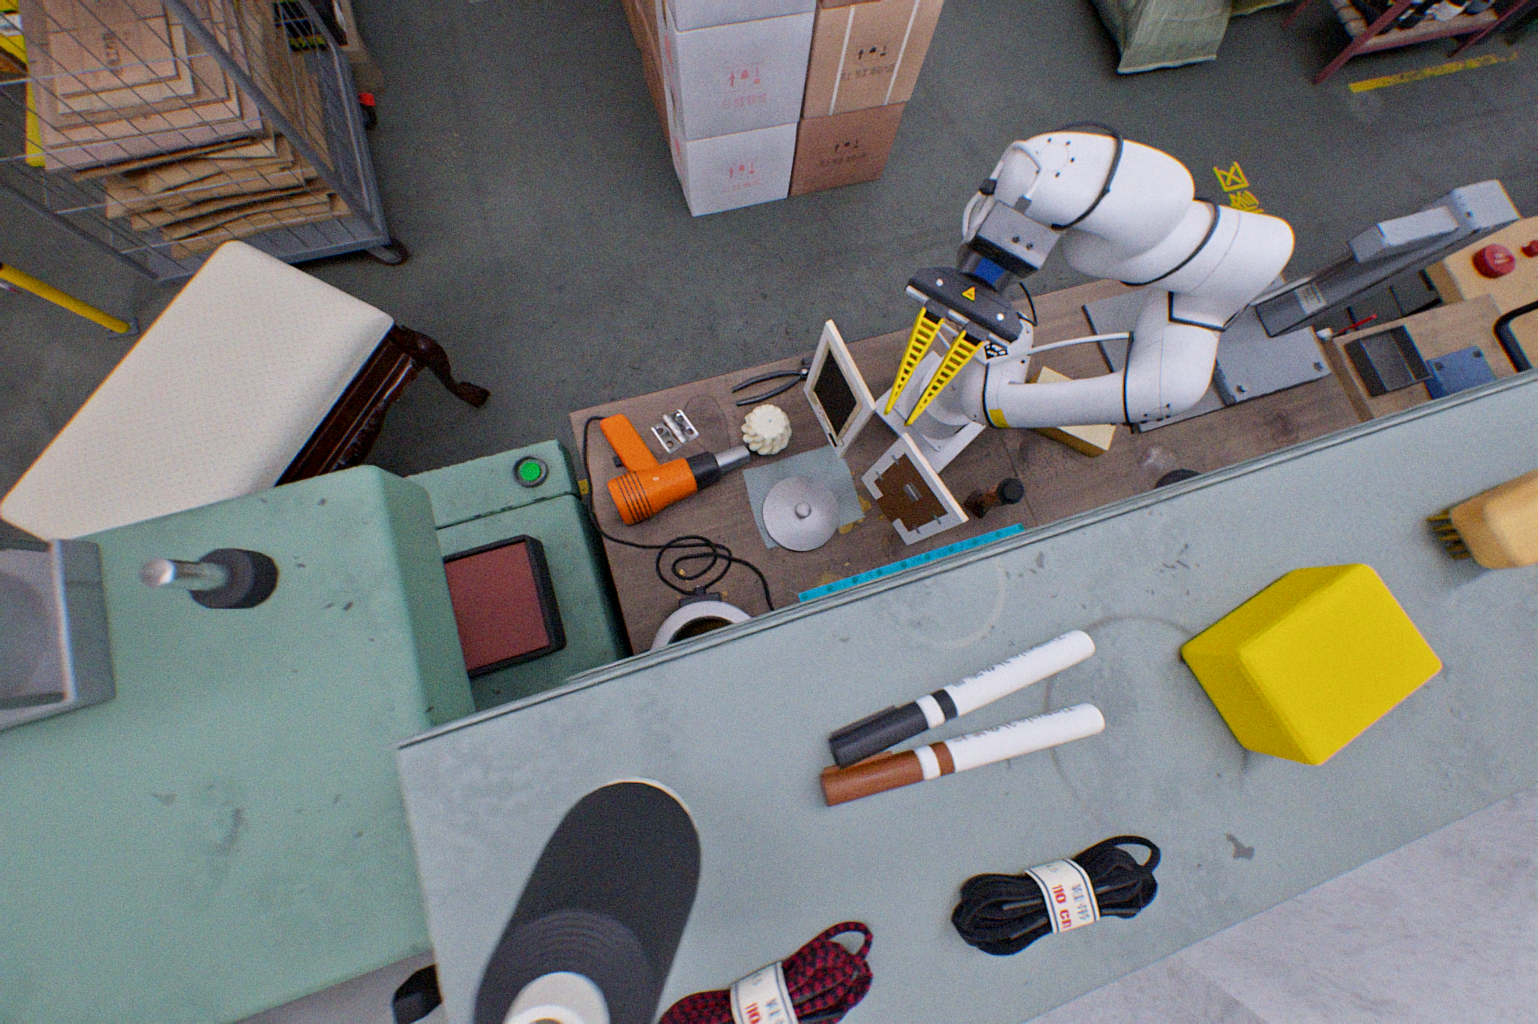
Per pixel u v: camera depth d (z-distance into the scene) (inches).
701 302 73.46
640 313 72.34
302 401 45.53
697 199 72.76
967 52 86.09
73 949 12.59
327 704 14.05
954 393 32.75
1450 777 10.23
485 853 8.55
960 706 9.13
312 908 13.16
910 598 9.96
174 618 14.12
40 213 49.53
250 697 13.92
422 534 16.93
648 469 33.73
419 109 75.28
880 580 20.13
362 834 13.56
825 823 9.09
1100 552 10.48
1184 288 20.36
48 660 12.82
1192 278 19.79
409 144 74.10
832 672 9.58
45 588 13.10
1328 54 93.22
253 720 13.83
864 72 62.04
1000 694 9.29
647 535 35.28
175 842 13.17
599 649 33.64
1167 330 21.97
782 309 74.35
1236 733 9.81
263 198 57.62
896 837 9.14
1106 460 39.33
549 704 9.06
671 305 72.97
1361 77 92.86
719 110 61.15
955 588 10.08
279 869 13.26
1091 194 17.80
